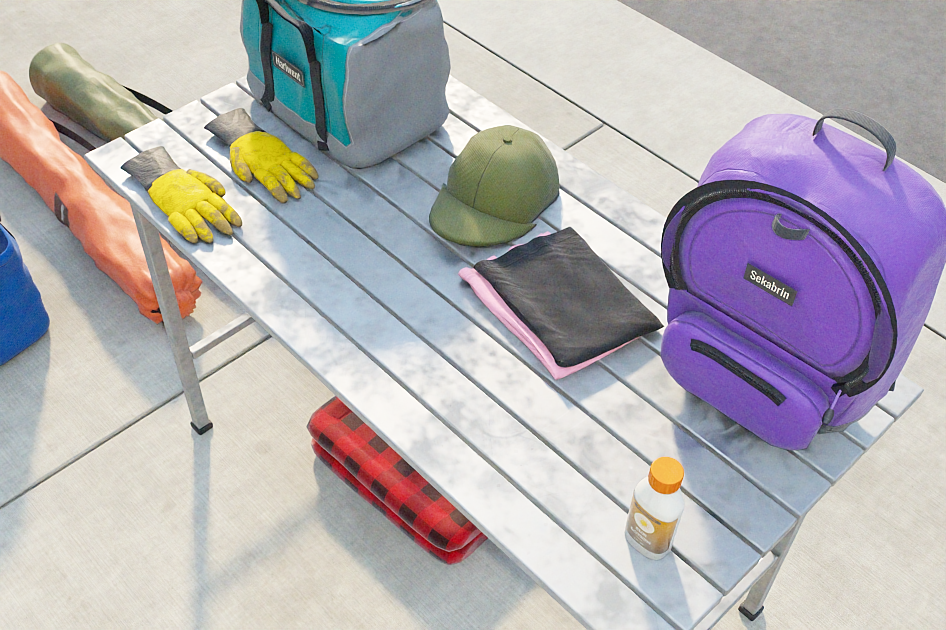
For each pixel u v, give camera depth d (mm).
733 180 1103
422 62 1547
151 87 2801
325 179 1593
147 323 2267
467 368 1363
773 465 1277
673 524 1135
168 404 2129
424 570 1903
